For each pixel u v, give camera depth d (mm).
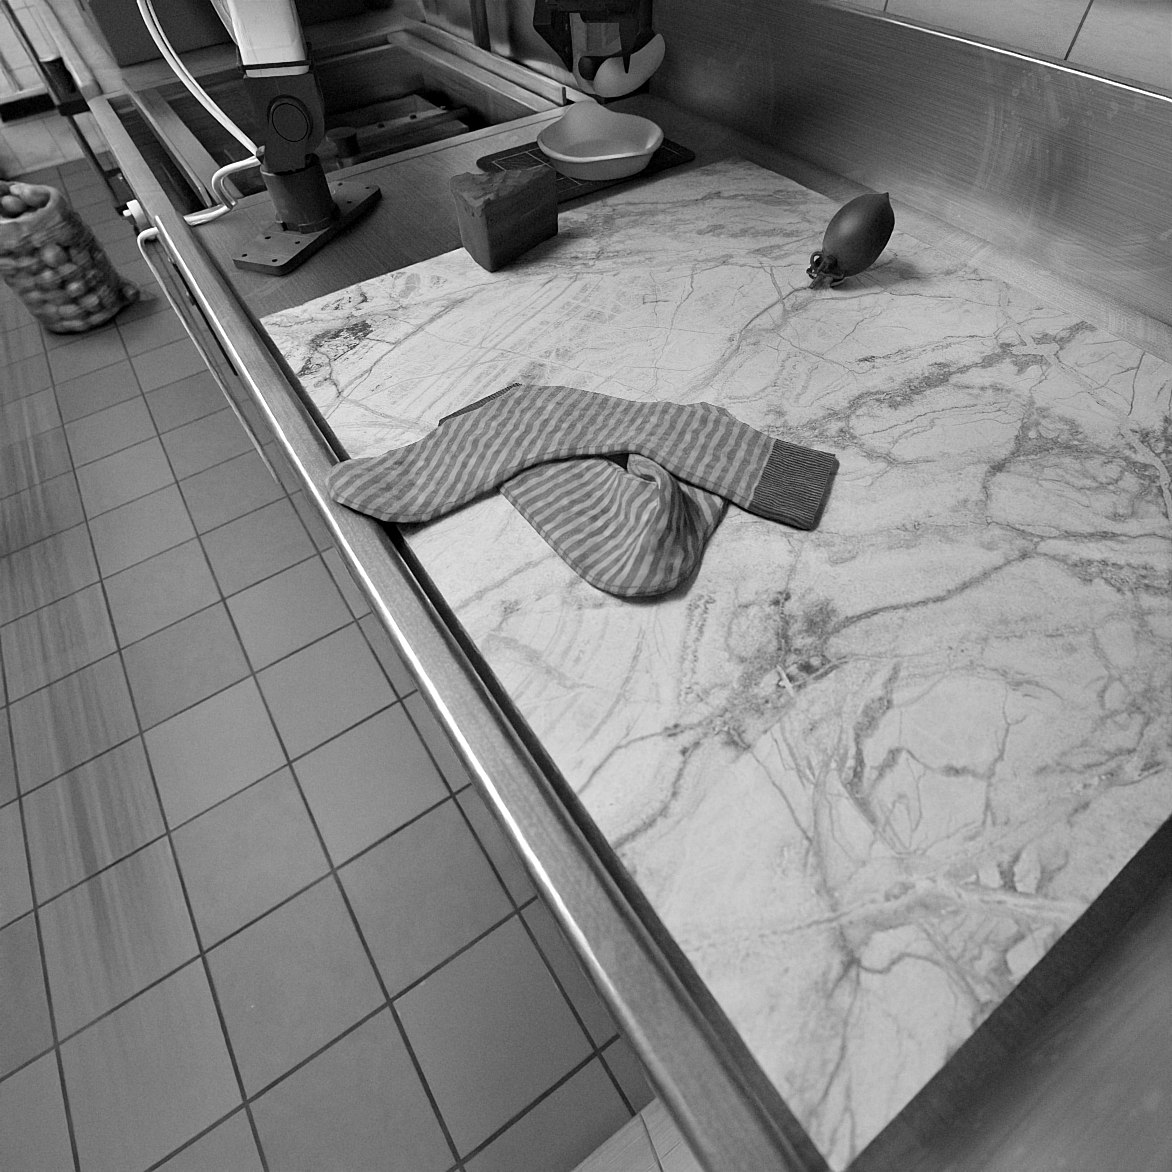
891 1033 259
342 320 587
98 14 1061
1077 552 402
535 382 521
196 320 2221
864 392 501
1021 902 286
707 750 334
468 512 439
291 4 542
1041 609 378
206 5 1132
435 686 338
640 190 727
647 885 296
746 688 354
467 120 1199
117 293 2243
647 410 479
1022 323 551
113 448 1831
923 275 601
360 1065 963
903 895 290
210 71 1079
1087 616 374
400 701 1325
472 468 449
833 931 282
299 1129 918
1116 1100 184
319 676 1366
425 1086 945
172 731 1301
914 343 538
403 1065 961
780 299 583
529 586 400
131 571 1556
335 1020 998
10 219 1923
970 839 303
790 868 298
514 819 296
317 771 1242
